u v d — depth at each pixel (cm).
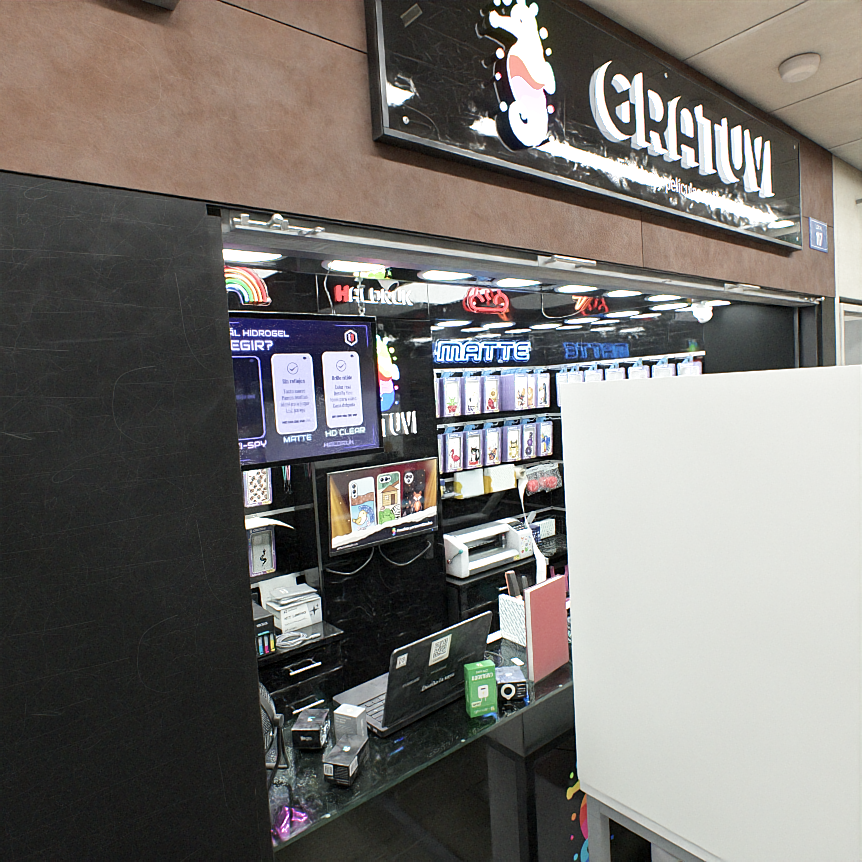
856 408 95.1
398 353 265.1
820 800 104.1
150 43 80.3
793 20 152.6
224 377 88.9
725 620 114.8
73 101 74.7
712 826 120.3
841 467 97.5
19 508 71.9
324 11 96.9
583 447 137.2
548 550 327.0
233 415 89.9
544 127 123.3
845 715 100.0
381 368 256.8
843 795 101.1
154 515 81.7
